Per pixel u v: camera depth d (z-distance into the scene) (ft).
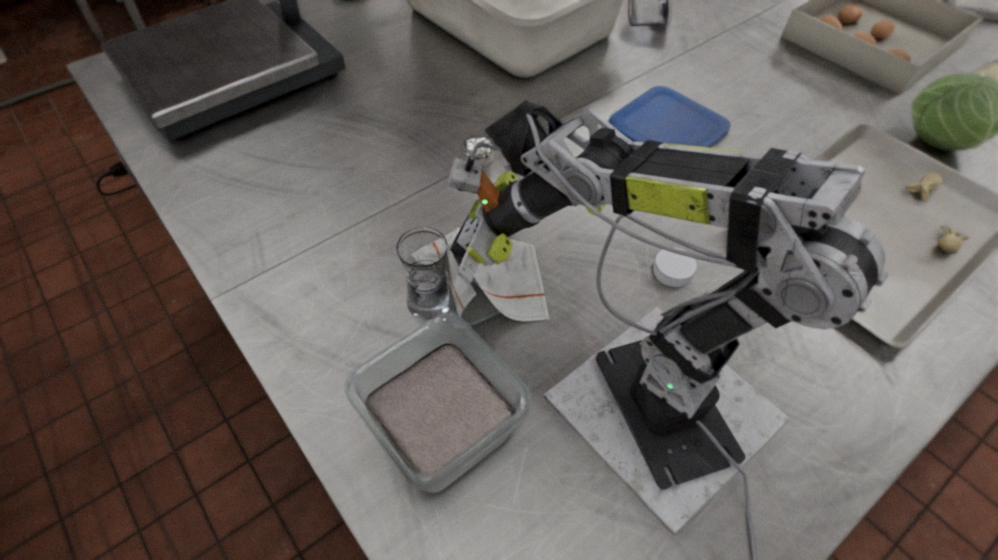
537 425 2.776
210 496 5.522
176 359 6.390
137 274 7.081
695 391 2.536
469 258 2.470
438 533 2.489
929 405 2.836
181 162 3.859
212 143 3.971
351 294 3.227
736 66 4.498
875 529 5.346
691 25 4.842
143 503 5.484
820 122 4.101
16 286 6.975
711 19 4.896
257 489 5.561
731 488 2.601
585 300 3.203
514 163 2.265
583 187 2.063
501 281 3.271
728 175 1.775
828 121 4.108
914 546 5.260
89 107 8.990
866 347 3.028
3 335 6.571
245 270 3.326
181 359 6.390
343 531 5.337
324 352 3.011
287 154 3.905
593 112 2.165
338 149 3.935
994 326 3.104
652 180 1.870
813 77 4.414
